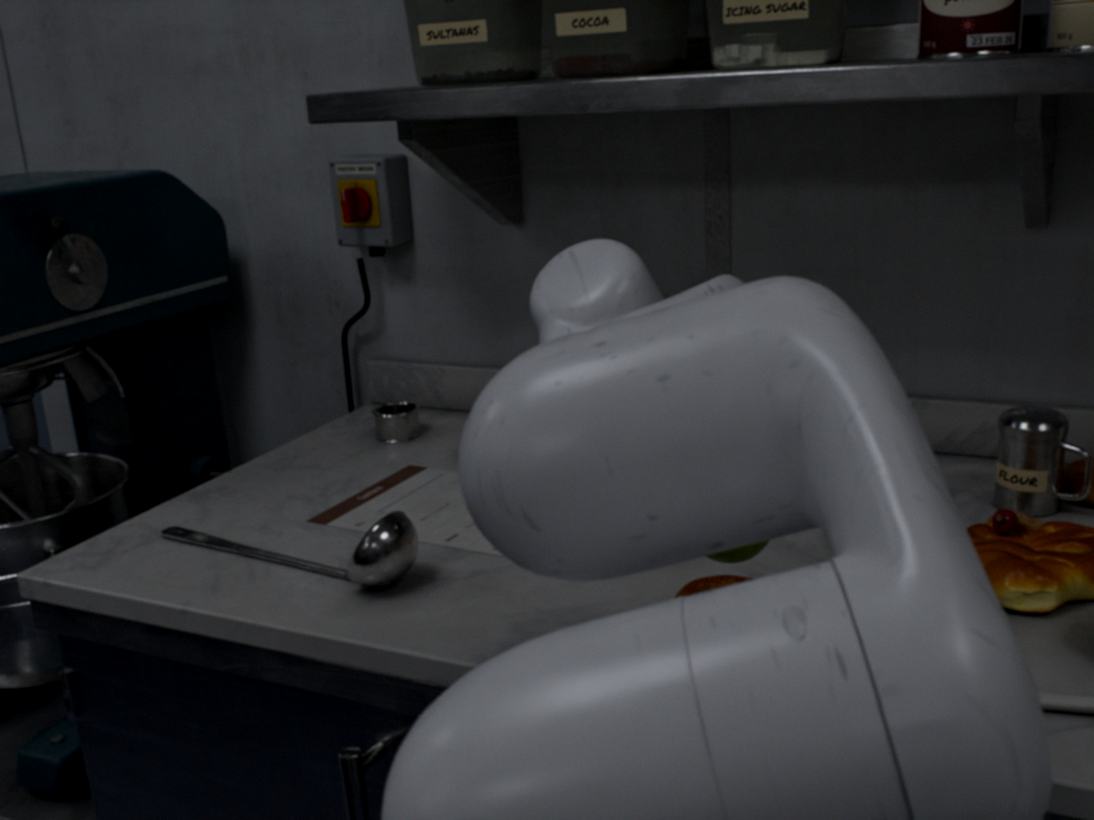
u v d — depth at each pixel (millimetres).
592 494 354
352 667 1081
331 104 1375
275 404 1954
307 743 1176
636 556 367
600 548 363
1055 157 1320
